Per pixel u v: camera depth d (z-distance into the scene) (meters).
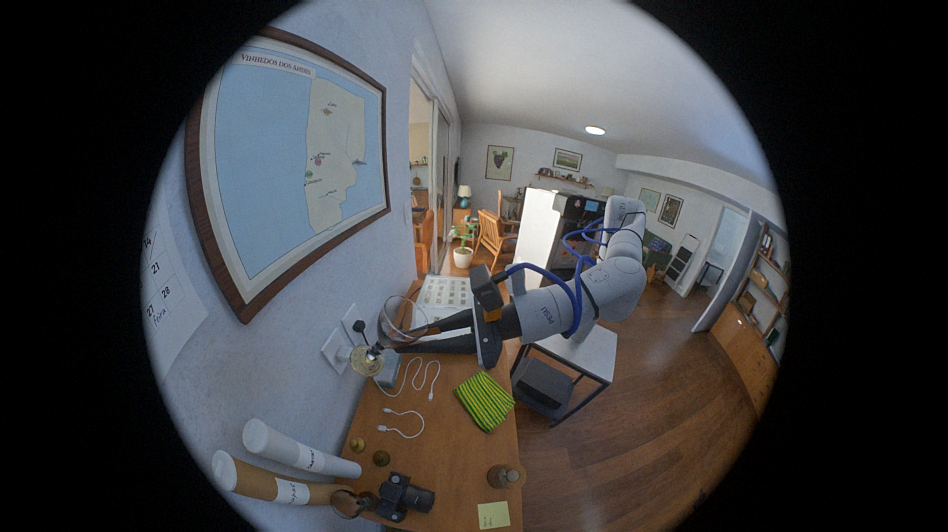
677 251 2.589
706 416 0.643
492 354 0.210
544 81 1.320
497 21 0.515
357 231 0.496
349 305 0.516
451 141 2.634
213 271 0.118
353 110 0.347
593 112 1.754
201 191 0.072
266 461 0.135
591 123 2.207
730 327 1.052
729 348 0.993
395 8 0.218
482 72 1.334
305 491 0.131
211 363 0.104
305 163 0.263
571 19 0.323
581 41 0.511
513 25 0.535
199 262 0.097
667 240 2.855
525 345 0.872
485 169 4.273
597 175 4.039
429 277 1.019
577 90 1.307
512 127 3.636
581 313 0.203
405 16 0.302
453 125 2.481
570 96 1.513
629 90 0.863
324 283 0.400
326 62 0.177
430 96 1.402
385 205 0.678
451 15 0.469
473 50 0.924
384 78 0.432
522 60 0.999
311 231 0.326
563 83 1.251
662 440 0.707
